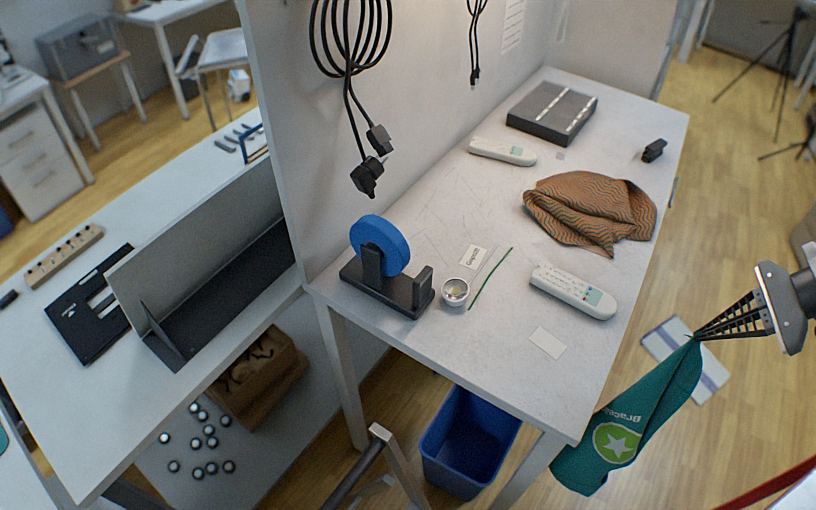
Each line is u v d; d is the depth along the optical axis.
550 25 1.420
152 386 0.731
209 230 0.718
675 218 2.241
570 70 1.482
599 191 0.950
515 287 0.808
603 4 1.265
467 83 1.030
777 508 0.513
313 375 1.462
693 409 1.501
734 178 2.499
